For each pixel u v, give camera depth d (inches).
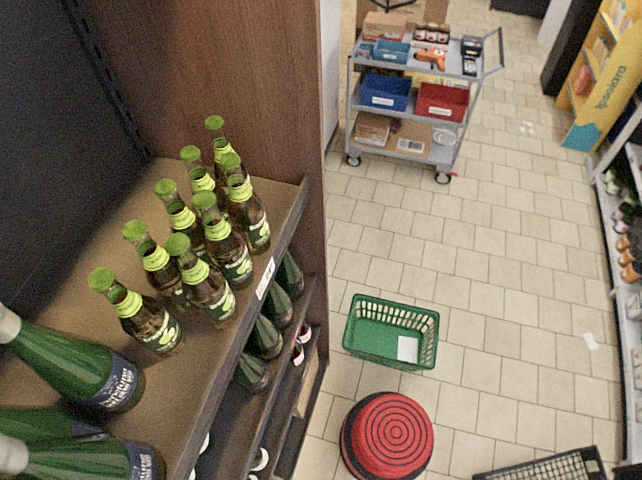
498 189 103.64
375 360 75.93
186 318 23.83
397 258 90.64
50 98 22.04
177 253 16.70
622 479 57.51
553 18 147.15
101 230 28.21
